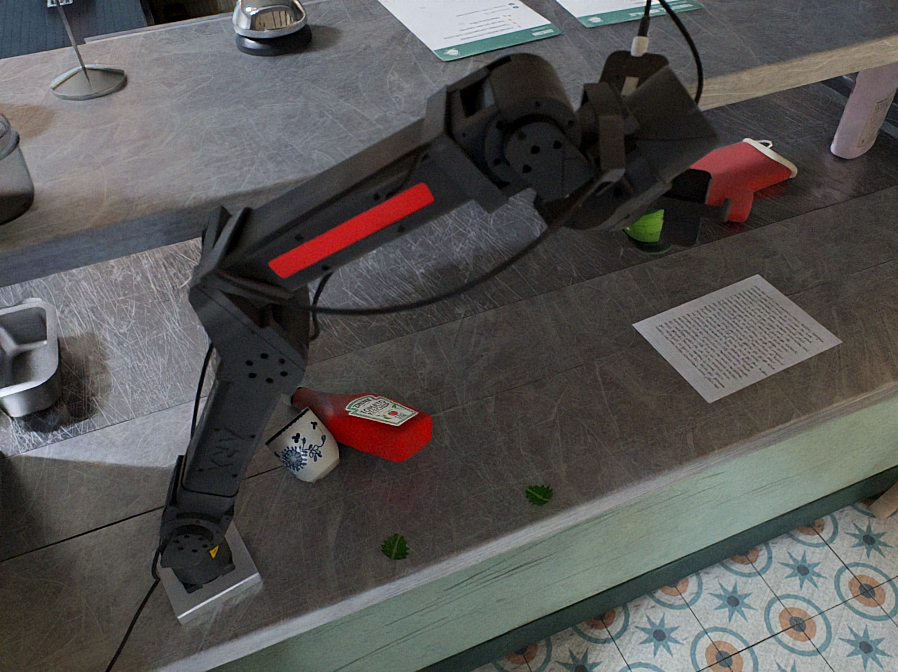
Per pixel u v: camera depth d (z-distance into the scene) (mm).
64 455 937
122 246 609
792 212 1254
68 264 601
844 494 1802
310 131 687
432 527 849
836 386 980
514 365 1024
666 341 1048
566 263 1176
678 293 1119
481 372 1017
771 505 1677
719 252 1184
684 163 471
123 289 1163
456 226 1254
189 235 627
